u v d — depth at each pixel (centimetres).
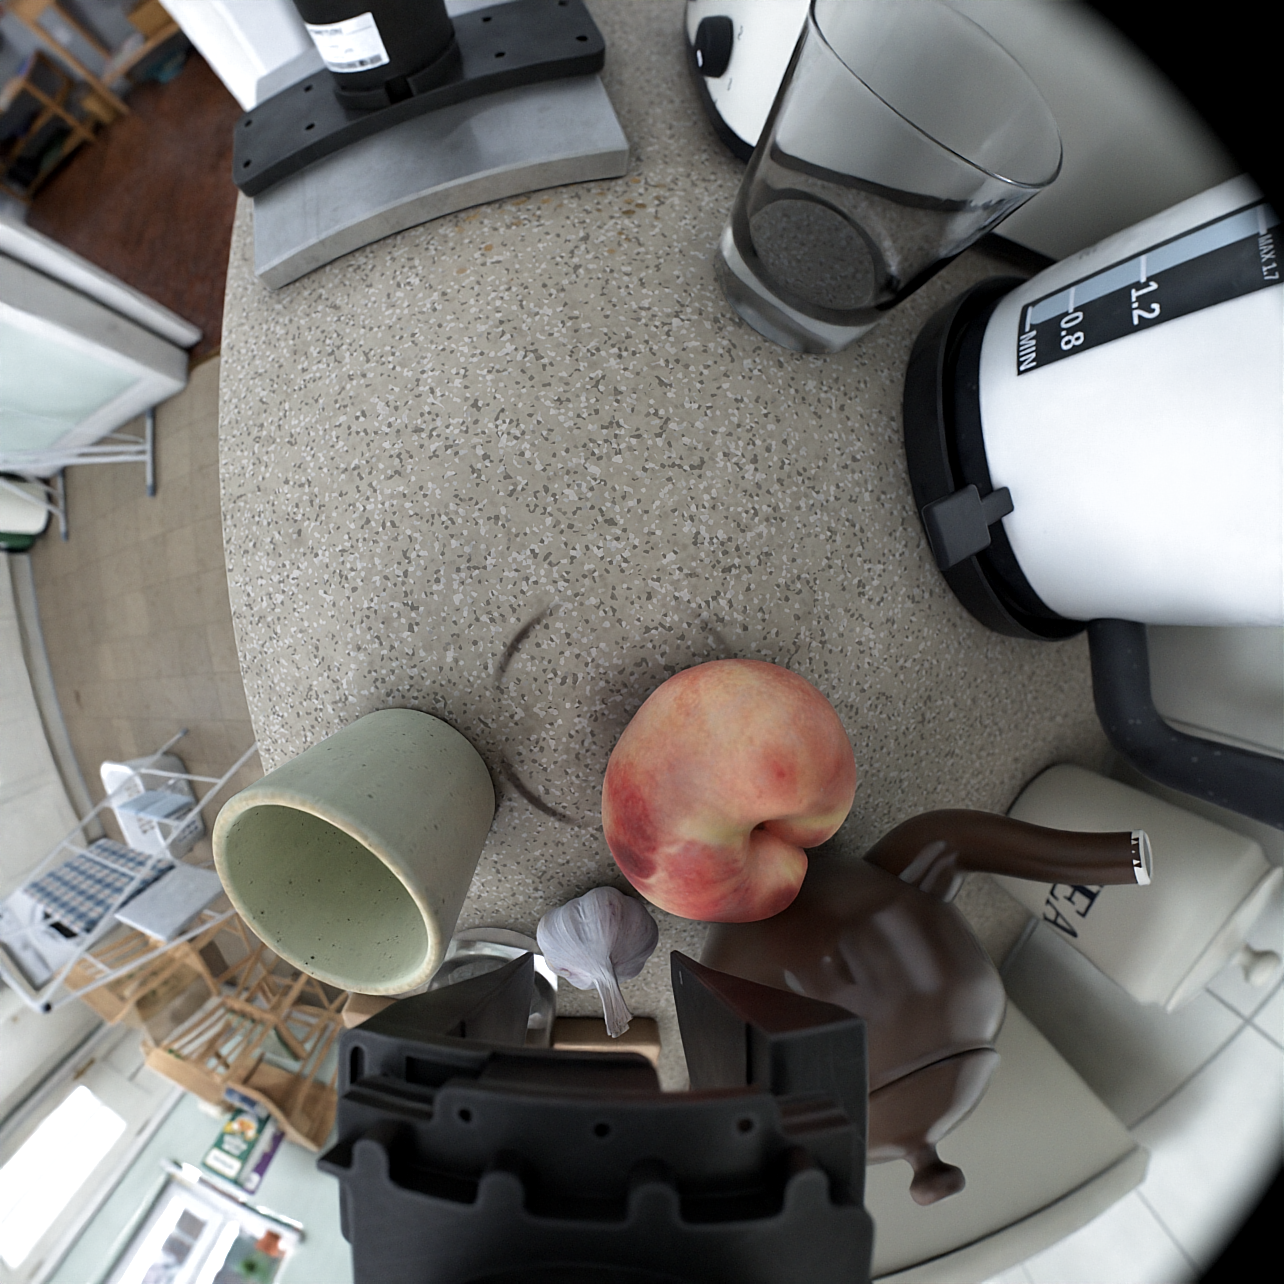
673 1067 23.5
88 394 79.1
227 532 16.5
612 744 16.8
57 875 70.7
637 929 15.6
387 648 17.0
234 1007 118.4
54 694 148.3
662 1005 21.3
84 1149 71.6
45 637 139.4
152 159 62.4
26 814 124.4
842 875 12.1
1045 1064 8.5
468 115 8.0
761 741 8.6
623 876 18.6
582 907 16.8
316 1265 62.5
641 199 9.9
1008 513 8.2
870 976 8.4
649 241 10.6
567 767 17.4
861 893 10.8
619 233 10.6
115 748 148.4
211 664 124.2
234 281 12.5
